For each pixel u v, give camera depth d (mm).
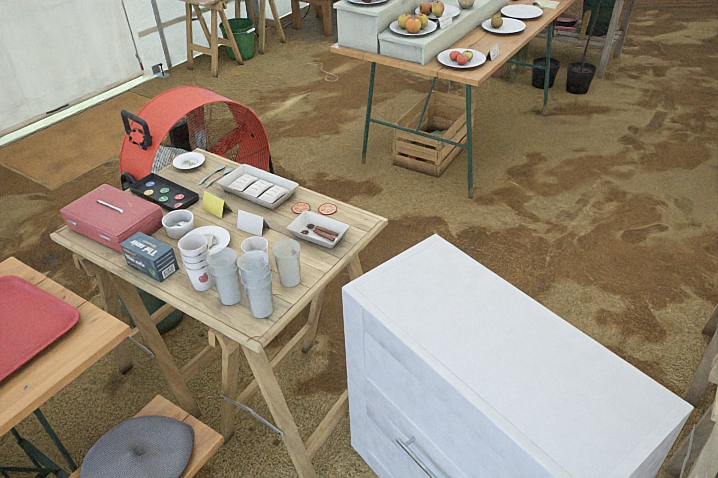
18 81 3681
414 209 3063
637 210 3008
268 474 1927
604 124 3728
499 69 4285
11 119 3724
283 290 1521
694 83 4151
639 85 4155
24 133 3810
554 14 3130
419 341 1370
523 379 1279
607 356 1324
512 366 1307
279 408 1643
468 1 2891
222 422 1905
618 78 4257
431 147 3552
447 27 2740
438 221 2976
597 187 3180
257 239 1575
